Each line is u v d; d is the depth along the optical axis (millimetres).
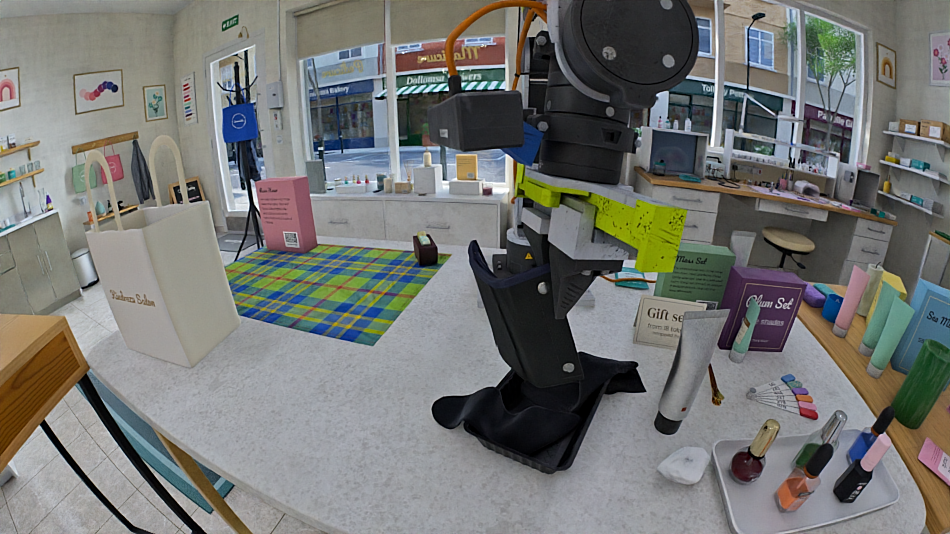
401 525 253
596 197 197
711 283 510
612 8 122
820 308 549
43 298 1696
